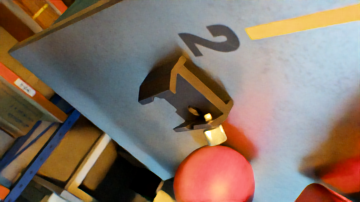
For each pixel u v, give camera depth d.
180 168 0.233
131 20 0.167
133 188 2.300
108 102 0.294
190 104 0.191
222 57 0.155
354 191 0.202
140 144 0.361
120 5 0.160
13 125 1.537
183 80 0.171
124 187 2.452
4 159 1.828
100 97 0.294
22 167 1.947
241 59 0.149
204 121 0.184
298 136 0.181
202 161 0.222
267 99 0.165
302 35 0.120
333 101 0.142
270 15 0.119
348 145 0.164
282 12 0.116
